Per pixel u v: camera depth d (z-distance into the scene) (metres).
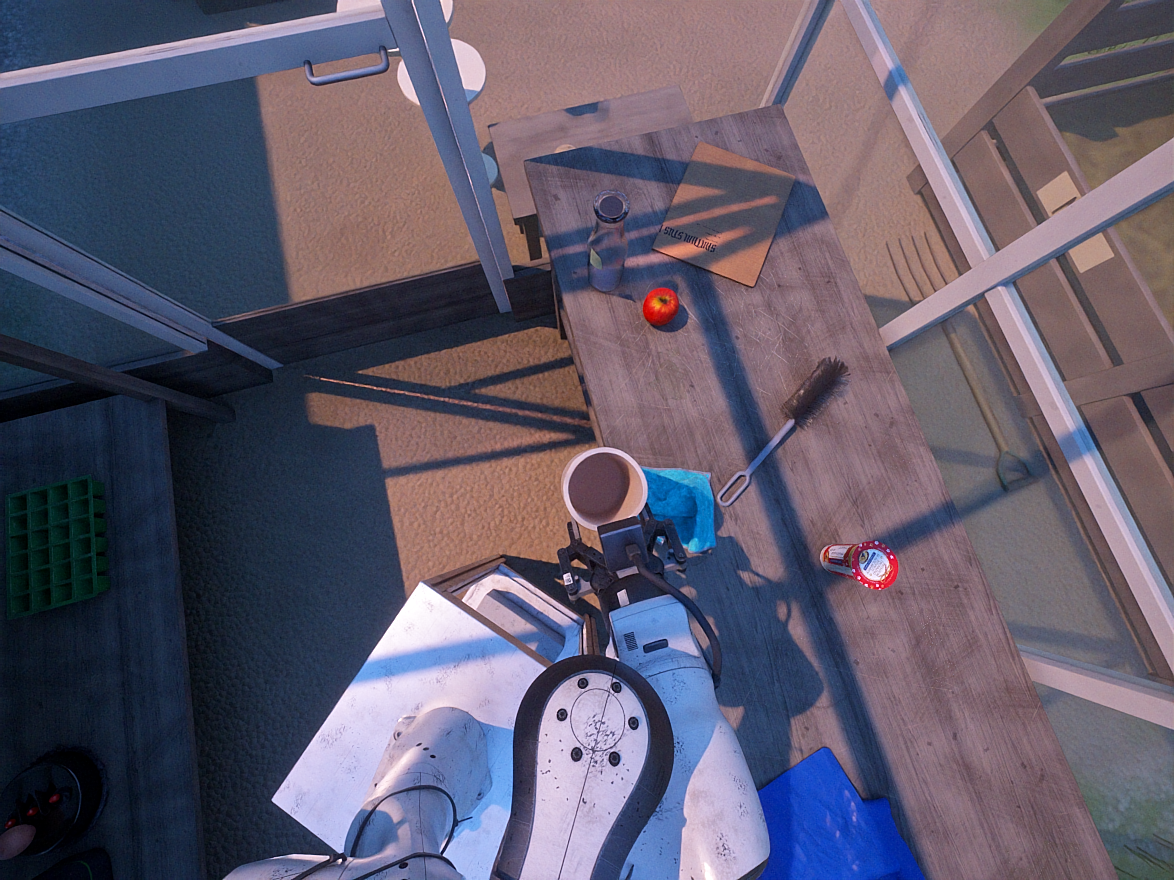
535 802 0.240
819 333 0.859
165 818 1.103
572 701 0.268
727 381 0.835
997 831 0.694
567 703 0.268
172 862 1.085
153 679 1.165
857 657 0.741
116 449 1.284
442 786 0.588
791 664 0.737
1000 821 0.697
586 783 0.242
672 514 0.743
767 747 0.711
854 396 0.834
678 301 0.814
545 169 0.922
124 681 1.163
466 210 1.147
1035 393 0.647
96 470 1.271
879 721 0.722
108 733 1.138
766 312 0.866
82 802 1.068
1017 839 0.693
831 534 0.782
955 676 0.738
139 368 1.340
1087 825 0.698
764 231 0.893
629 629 0.363
